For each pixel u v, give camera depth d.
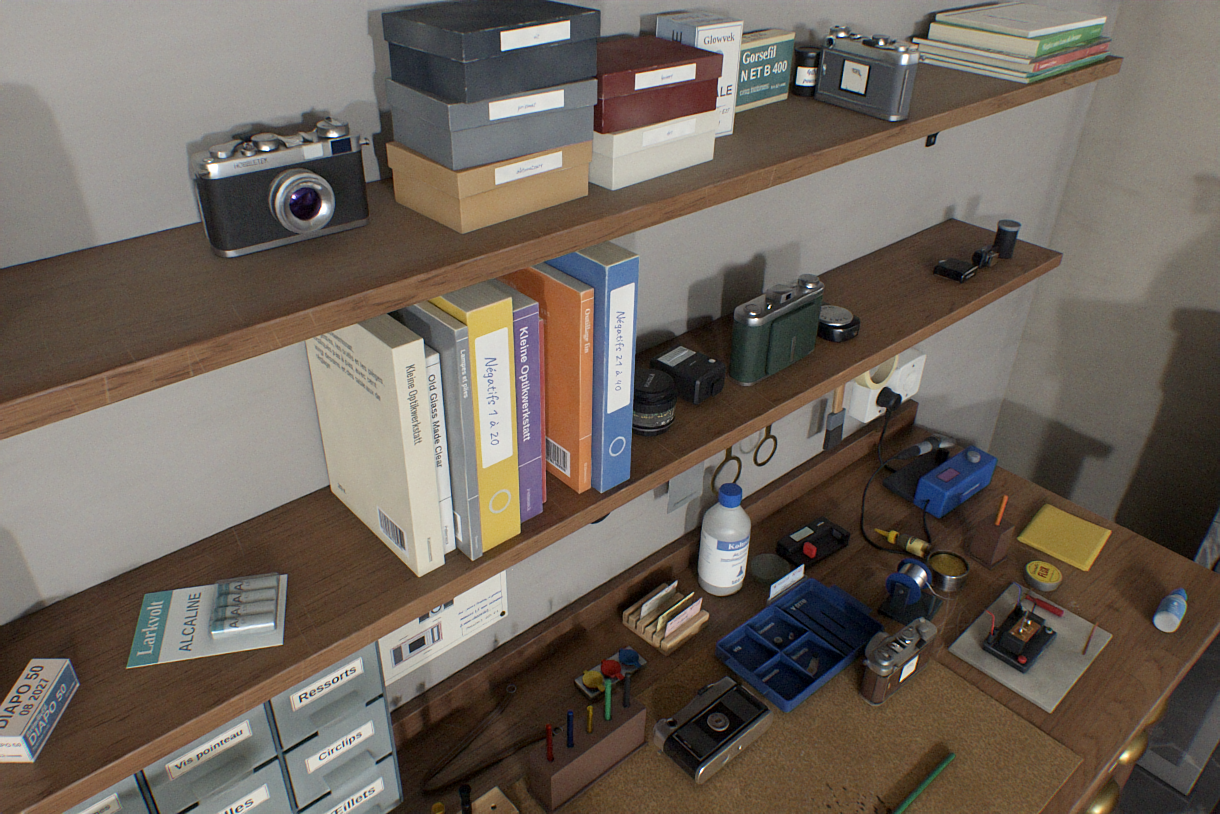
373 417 0.787
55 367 0.554
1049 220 1.906
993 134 1.589
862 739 1.197
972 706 1.244
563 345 0.872
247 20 0.711
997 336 1.981
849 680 1.278
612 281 0.823
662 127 0.834
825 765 1.163
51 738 0.688
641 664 1.288
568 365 0.877
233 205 0.671
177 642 0.767
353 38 0.772
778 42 1.049
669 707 1.234
